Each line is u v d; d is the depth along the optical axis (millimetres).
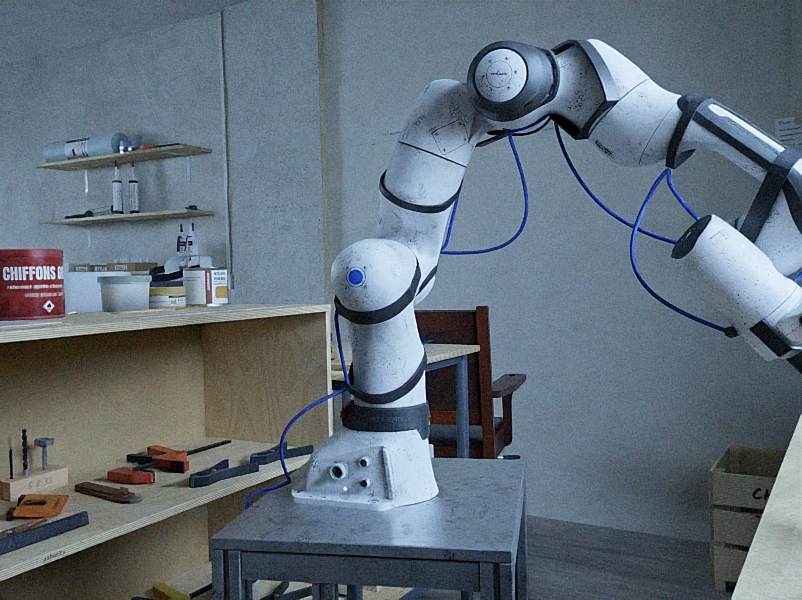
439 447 2844
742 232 970
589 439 3257
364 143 3759
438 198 1115
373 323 1092
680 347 3056
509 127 1087
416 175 1103
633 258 1014
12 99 5119
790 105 2830
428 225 1147
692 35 2987
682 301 3045
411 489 1132
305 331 1744
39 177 5018
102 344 1654
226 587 1016
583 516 3285
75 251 4874
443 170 1105
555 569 2796
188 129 4343
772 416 2903
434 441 2847
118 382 1689
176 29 4354
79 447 1606
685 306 3040
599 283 3206
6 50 4831
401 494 1122
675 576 2716
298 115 3893
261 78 4002
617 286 3170
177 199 4410
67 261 4917
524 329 3382
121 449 1696
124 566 1704
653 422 3121
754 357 2924
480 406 2753
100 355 1650
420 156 1099
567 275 3274
